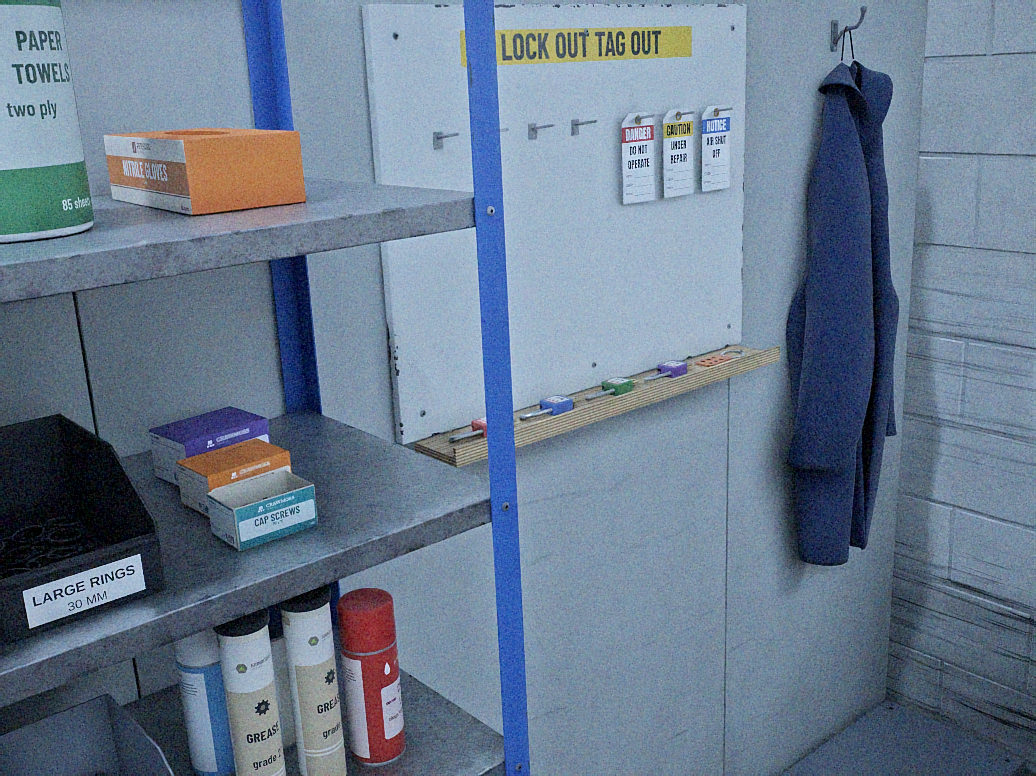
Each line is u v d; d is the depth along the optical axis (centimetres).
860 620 266.5
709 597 223.5
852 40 218.9
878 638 274.3
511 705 124.7
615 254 183.1
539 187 169.3
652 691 217.0
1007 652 253.7
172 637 95.3
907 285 250.8
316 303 149.9
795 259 220.5
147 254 87.3
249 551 106.1
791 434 231.6
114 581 95.4
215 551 106.5
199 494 114.9
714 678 230.3
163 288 135.3
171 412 139.1
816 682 258.4
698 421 210.0
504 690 123.4
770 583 237.3
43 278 82.4
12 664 87.3
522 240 169.1
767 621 239.4
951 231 241.4
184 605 95.8
